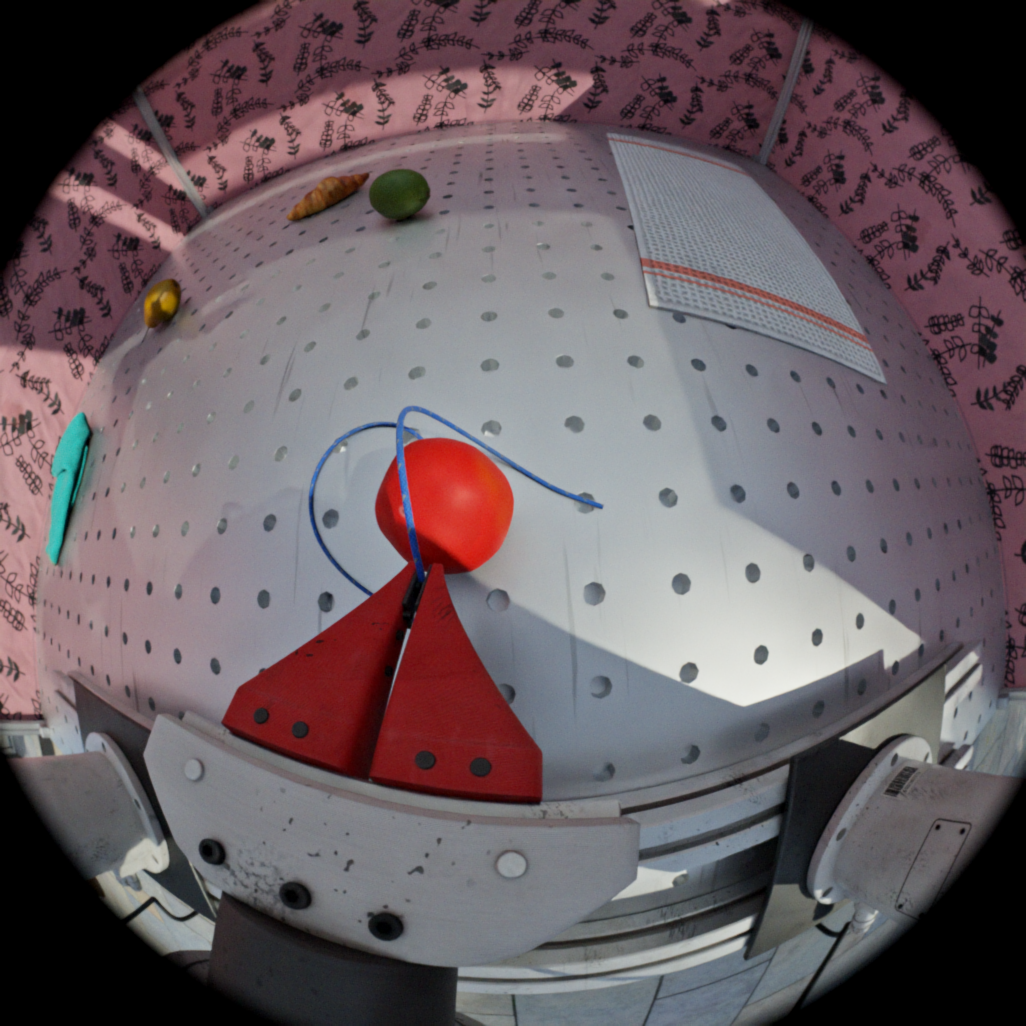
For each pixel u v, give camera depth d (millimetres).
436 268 266
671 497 207
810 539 189
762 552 188
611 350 232
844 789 99
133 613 178
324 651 86
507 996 412
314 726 65
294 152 413
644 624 179
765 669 167
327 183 304
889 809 67
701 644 174
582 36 235
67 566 188
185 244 402
